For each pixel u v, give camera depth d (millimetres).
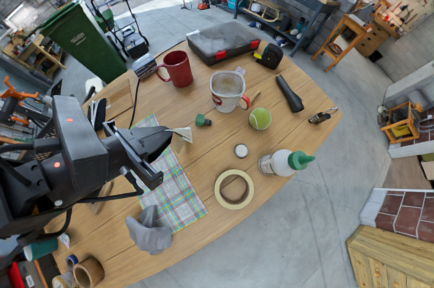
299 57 1510
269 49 335
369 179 996
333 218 908
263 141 326
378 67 1695
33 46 857
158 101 363
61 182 67
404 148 846
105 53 987
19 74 855
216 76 282
